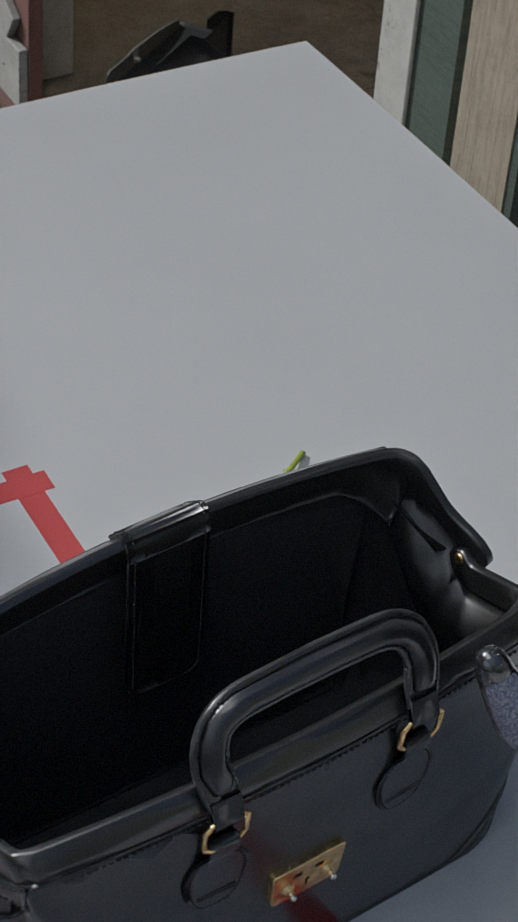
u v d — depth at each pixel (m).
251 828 0.965
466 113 2.183
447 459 1.486
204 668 1.169
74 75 3.685
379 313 1.632
